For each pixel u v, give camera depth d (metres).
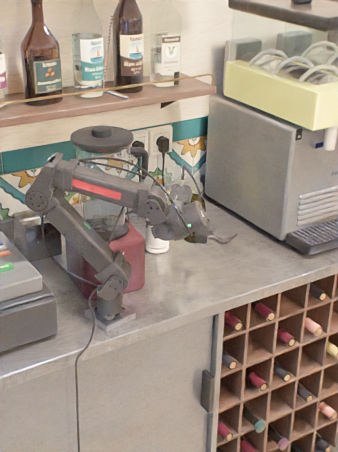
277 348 2.045
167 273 1.875
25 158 1.977
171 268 1.900
